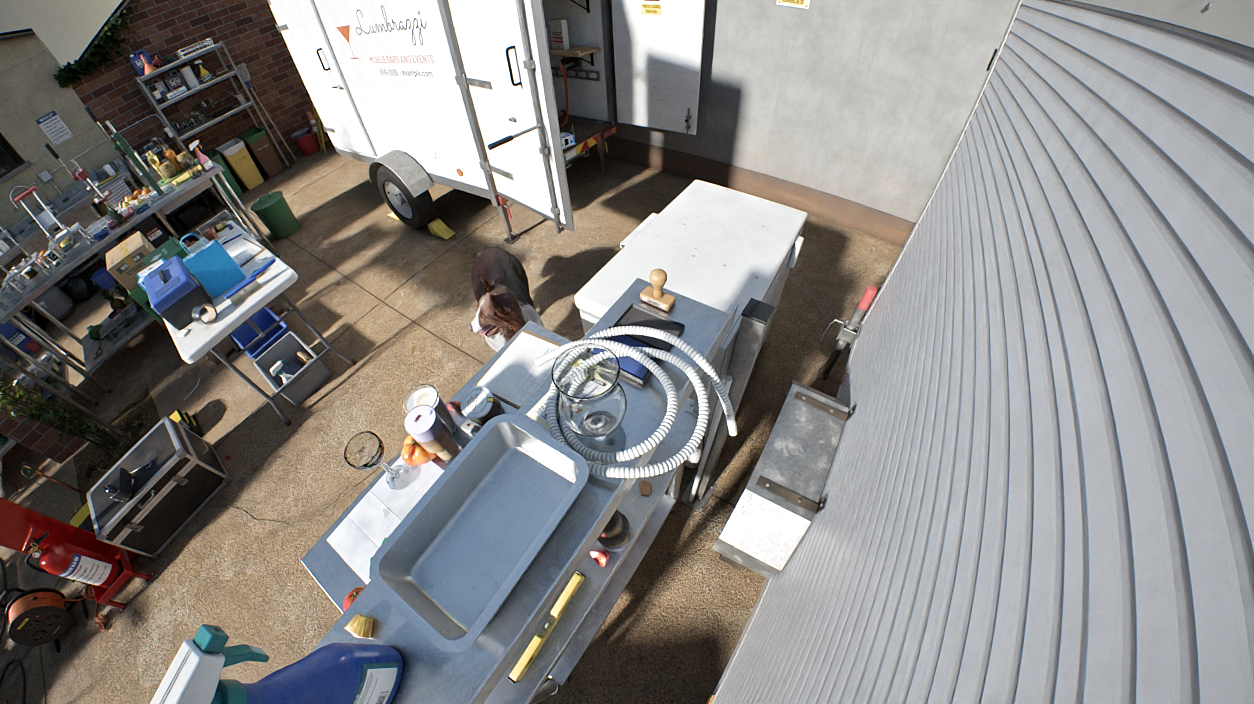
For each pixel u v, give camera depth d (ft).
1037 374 1.134
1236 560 0.334
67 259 5.350
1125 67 0.952
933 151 7.264
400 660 1.227
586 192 10.753
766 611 3.218
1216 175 0.547
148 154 6.762
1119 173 0.940
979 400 1.485
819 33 6.917
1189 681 0.318
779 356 7.007
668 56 8.383
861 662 1.351
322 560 2.427
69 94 7.152
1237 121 0.489
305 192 12.099
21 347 7.390
